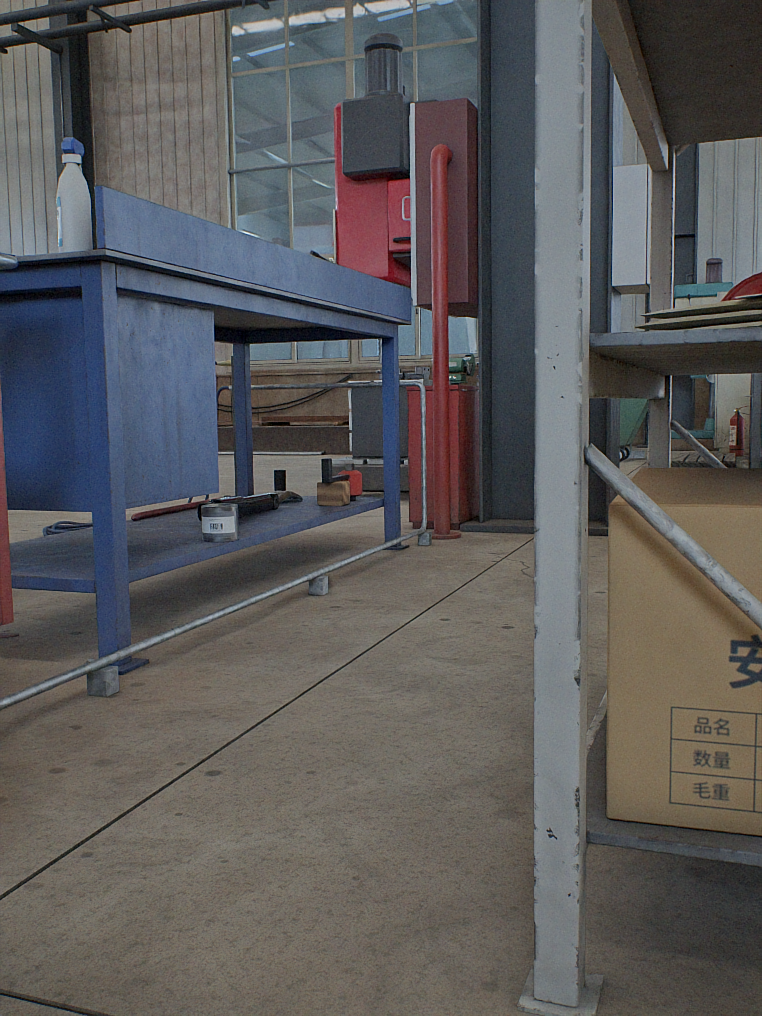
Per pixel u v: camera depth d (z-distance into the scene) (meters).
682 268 11.197
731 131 1.714
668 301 1.836
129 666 2.035
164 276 2.161
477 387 4.427
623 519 0.884
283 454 10.925
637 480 1.125
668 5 1.163
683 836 0.882
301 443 11.036
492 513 4.349
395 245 5.767
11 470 2.139
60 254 1.929
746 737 0.871
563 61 0.790
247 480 3.872
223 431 11.376
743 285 1.614
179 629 2.114
